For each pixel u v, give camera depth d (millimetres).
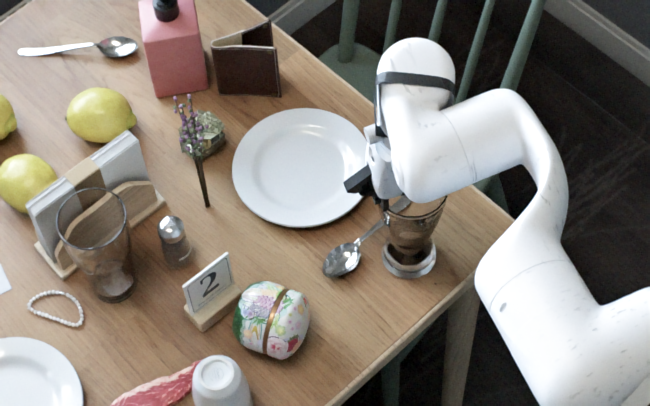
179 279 1644
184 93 1805
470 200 1694
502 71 2737
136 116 1786
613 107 2678
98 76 1827
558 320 1033
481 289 1097
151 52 1714
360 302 1618
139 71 1829
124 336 1602
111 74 1828
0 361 1574
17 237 1686
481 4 2841
